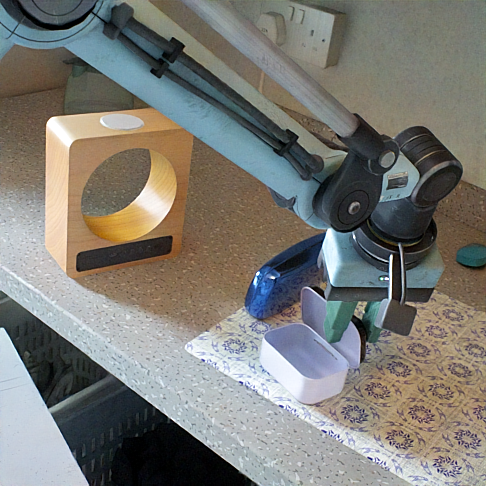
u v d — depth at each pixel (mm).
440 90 1134
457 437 738
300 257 860
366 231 634
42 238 957
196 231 1026
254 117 451
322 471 679
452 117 1135
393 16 1147
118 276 906
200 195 1121
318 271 885
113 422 1341
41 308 862
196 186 1145
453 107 1129
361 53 1202
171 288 899
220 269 951
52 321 855
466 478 692
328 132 1268
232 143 463
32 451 615
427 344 866
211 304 882
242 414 729
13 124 1254
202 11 370
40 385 1463
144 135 843
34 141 1207
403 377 808
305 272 857
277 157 483
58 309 839
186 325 840
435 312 927
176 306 869
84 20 370
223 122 448
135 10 390
